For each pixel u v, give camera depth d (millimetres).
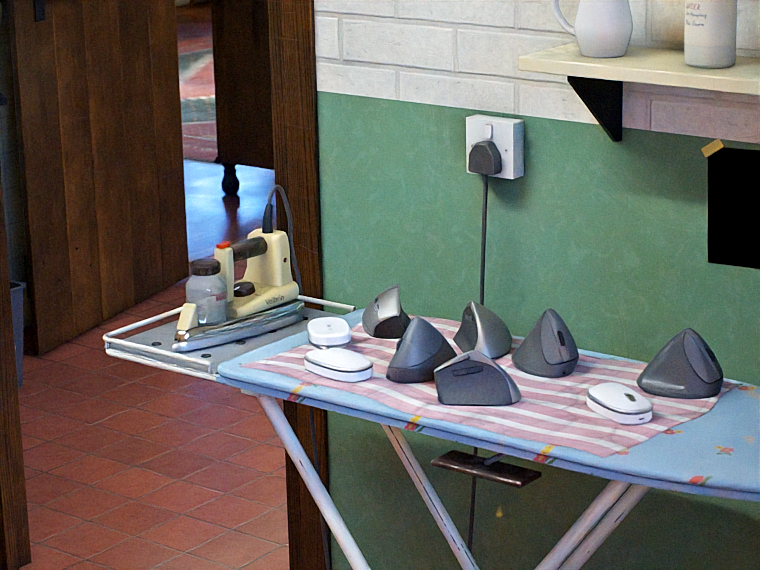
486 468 2437
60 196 5521
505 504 3069
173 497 4469
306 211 3171
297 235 3196
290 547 3380
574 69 2603
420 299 3078
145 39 5875
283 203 3198
